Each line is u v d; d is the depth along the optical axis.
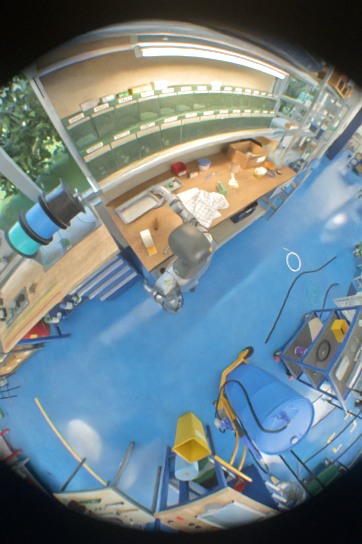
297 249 1.837
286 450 0.432
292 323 1.532
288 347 1.268
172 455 0.929
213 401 1.294
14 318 0.690
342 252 1.842
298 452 0.884
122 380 1.367
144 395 1.319
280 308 1.595
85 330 1.529
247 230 1.913
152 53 0.173
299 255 1.808
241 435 0.628
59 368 1.358
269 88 0.600
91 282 0.969
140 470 0.926
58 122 0.329
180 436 0.899
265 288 1.672
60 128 0.360
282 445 0.447
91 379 1.349
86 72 0.209
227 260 1.780
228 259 1.784
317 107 0.669
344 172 2.905
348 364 0.616
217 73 0.428
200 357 1.457
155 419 1.222
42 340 1.041
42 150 1.634
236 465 0.939
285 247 1.842
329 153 2.913
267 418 0.541
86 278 0.866
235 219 1.680
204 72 0.408
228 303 1.628
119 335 1.525
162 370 1.415
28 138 1.097
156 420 1.218
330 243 1.889
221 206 0.925
